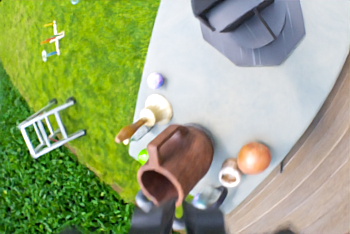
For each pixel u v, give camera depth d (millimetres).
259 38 234
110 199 2407
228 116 407
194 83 412
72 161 2753
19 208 1703
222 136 436
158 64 434
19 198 1764
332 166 437
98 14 1339
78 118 2119
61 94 2160
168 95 459
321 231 310
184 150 367
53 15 1605
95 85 1732
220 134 436
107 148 2044
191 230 137
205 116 435
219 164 476
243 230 866
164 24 380
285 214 576
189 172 344
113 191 2544
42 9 1716
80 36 1551
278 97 333
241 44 251
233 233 967
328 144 526
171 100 461
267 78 329
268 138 379
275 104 342
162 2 356
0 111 2721
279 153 379
